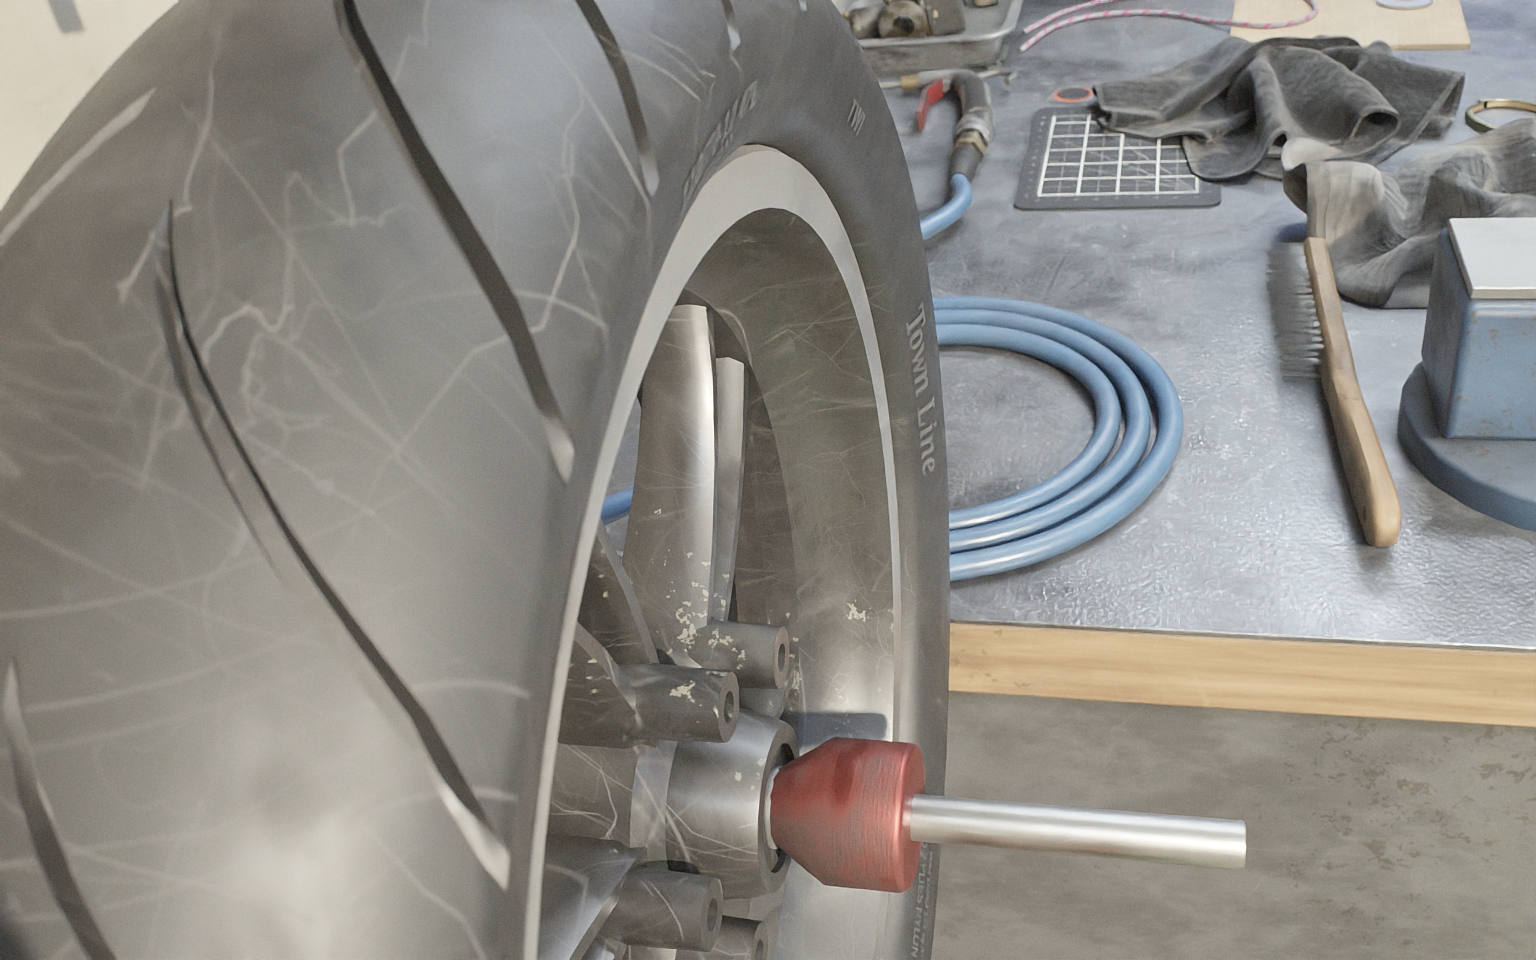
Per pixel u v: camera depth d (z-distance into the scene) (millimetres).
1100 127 1023
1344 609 583
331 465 171
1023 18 1259
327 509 169
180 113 193
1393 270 773
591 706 329
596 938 328
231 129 189
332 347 176
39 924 153
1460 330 599
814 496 482
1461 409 616
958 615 612
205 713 159
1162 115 1013
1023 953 806
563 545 191
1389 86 954
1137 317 800
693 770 347
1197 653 591
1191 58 1081
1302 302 791
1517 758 642
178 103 194
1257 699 598
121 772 156
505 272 191
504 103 204
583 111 212
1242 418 705
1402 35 1100
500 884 174
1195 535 635
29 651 159
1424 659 566
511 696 178
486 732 174
